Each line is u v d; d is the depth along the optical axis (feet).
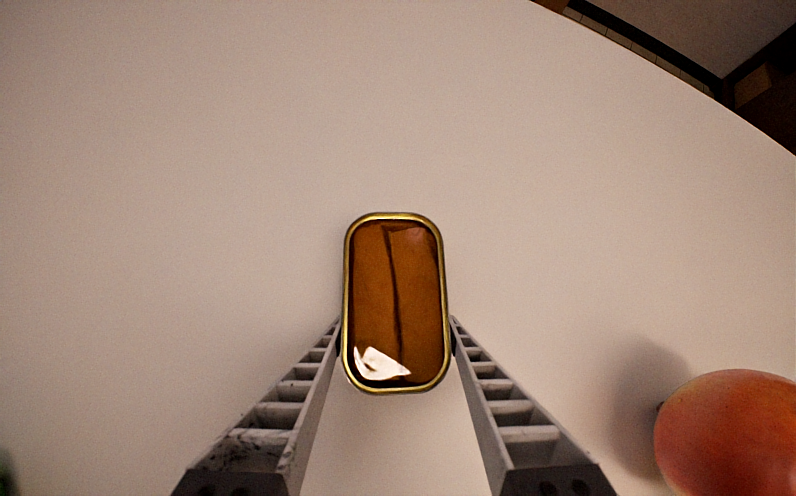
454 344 0.437
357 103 0.700
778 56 4.230
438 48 0.791
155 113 0.635
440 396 0.520
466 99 0.741
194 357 0.495
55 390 0.450
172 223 0.562
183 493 0.201
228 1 0.773
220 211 0.580
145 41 0.700
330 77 0.717
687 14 4.655
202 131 0.633
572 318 0.591
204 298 0.527
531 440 0.268
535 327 0.577
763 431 0.313
